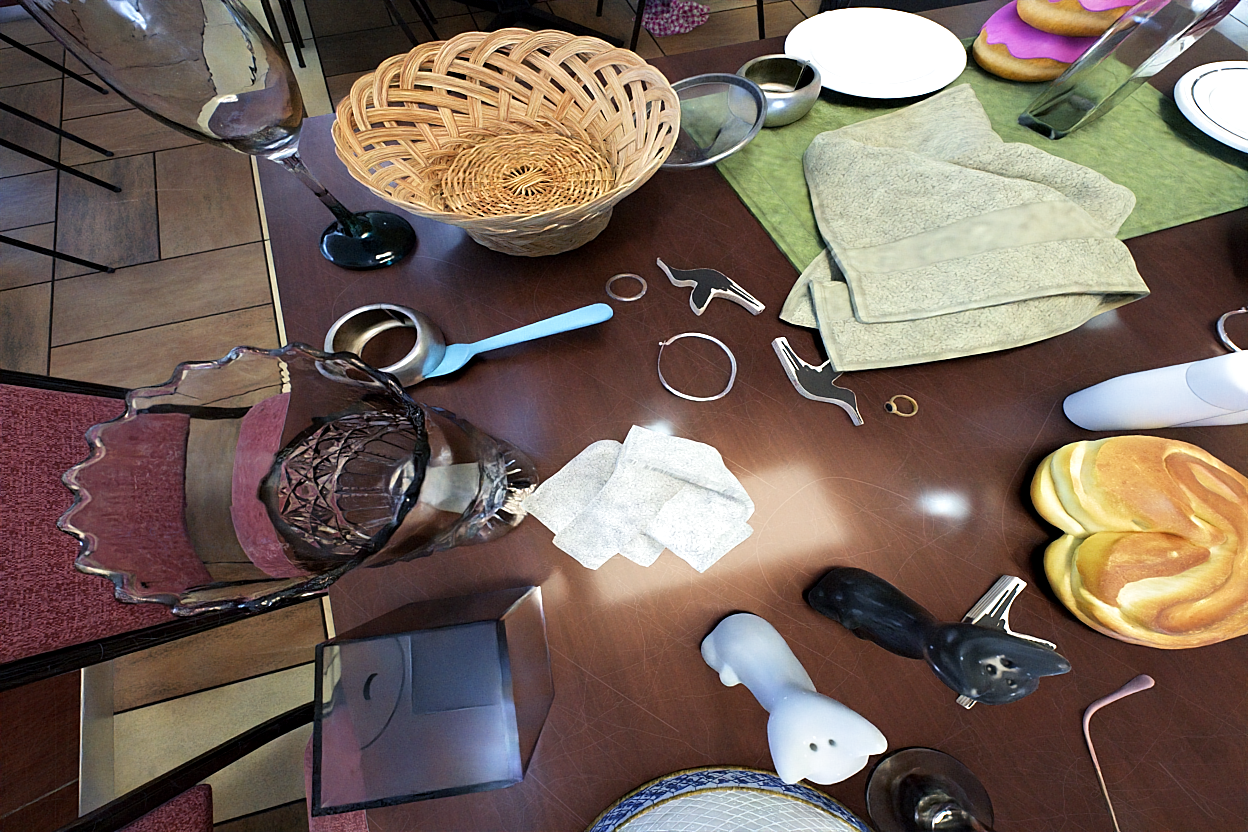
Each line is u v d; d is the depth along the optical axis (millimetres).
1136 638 218
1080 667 235
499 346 280
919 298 283
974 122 330
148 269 1233
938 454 276
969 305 274
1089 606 226
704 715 229
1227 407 214
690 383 295
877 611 202
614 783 219
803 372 288
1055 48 356
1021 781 218
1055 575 238
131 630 410
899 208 299
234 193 1329
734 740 225
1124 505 224
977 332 276
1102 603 221
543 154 326
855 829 199
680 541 225
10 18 1632
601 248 335
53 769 767
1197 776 218
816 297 294
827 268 315
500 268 329
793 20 1596
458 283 325
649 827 192
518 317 314
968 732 225
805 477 272
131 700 867
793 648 239
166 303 1193
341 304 319
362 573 255
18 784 724
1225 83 373
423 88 1487
